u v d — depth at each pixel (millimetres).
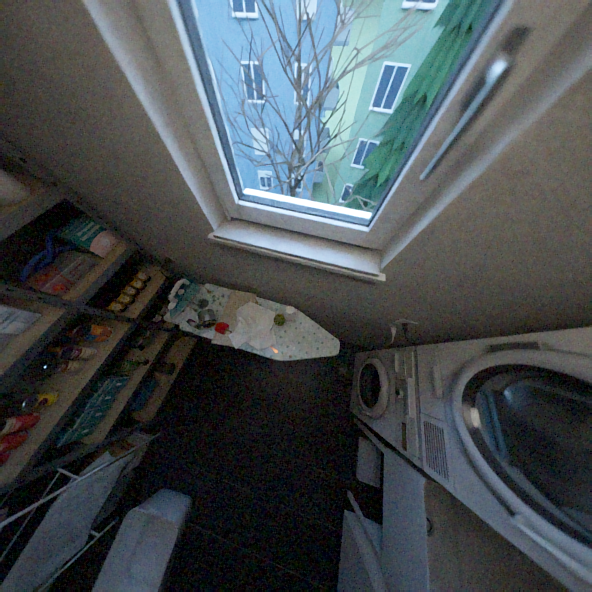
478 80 223
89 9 226
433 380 731
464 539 793
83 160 484
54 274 707
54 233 707
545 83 201
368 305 804
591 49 167
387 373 1110
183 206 540
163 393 1481
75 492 871
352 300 806
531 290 437
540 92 204
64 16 238
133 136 372
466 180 283
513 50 199
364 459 1362
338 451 1385
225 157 445
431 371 768
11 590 723
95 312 810
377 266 545
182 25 267
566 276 373
